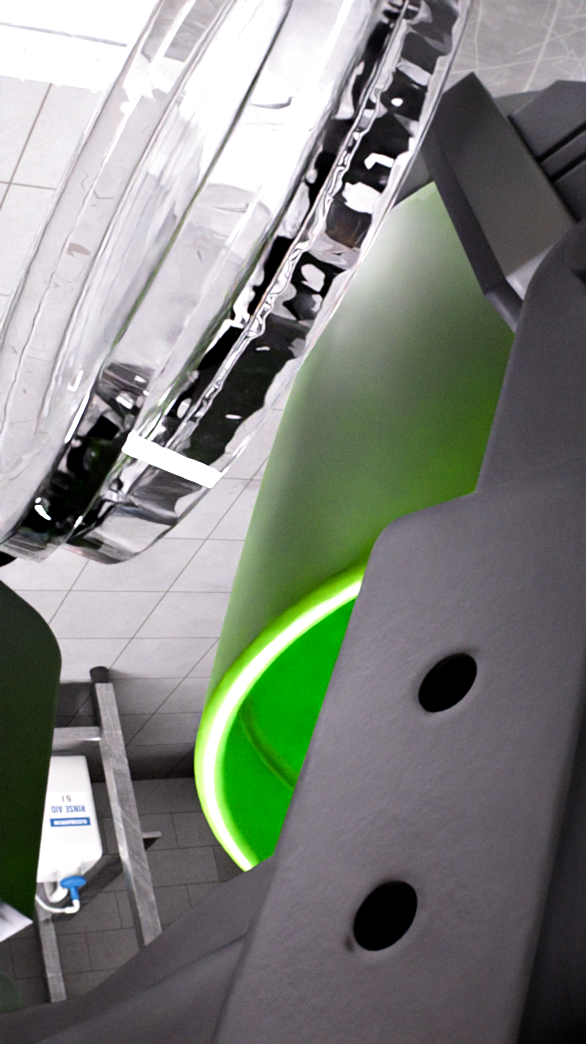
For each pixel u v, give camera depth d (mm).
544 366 64
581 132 91
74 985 3102
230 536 2418
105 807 3400
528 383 64
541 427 61
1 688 121
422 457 101
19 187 1536
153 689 2964
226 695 109
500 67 312
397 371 113
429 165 94
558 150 91
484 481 61
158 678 2915
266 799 137
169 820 3461
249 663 106
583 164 87
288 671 144
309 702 147
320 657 151
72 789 2686
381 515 100
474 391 104
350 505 104
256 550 117
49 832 2608
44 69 353
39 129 1463
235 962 53
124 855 2592
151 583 2508
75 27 273
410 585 51
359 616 52
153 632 2701
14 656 126
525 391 64
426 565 51
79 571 2401
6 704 120
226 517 2353
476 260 79
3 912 104
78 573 2407
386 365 116
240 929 55
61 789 2673
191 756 3416
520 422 63
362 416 112
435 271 123
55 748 2703
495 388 103
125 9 272
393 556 53
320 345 134
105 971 3156
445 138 95
